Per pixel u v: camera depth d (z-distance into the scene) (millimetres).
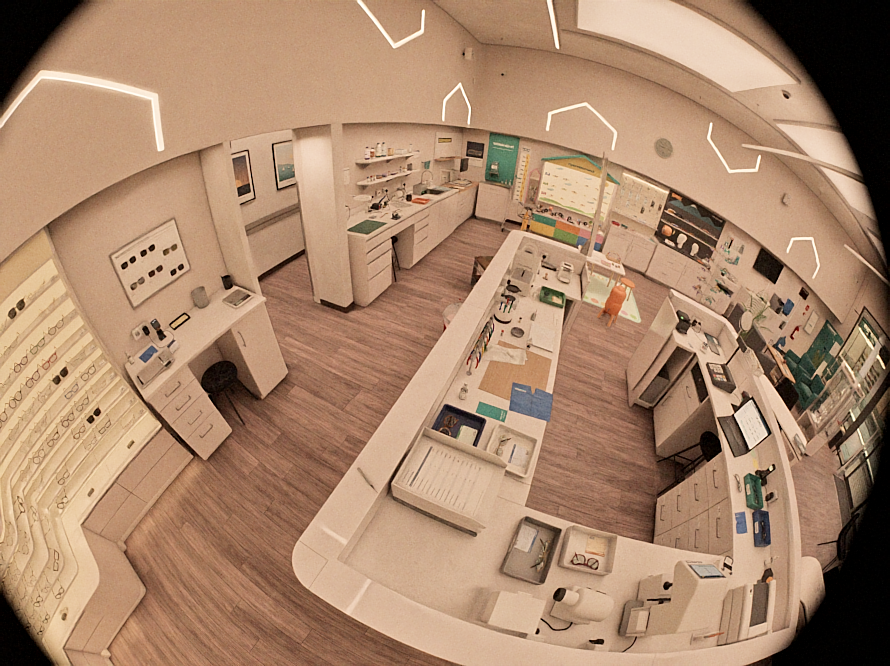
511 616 545
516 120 4308
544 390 1444
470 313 1543
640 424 2276
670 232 4062
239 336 1865
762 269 3073
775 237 2362
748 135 1735
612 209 4729
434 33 2338
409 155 3548
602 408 2437
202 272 1853
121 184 964
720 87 1181
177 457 1652
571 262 2450
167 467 1564
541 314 1949
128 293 1296
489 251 4798
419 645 498
